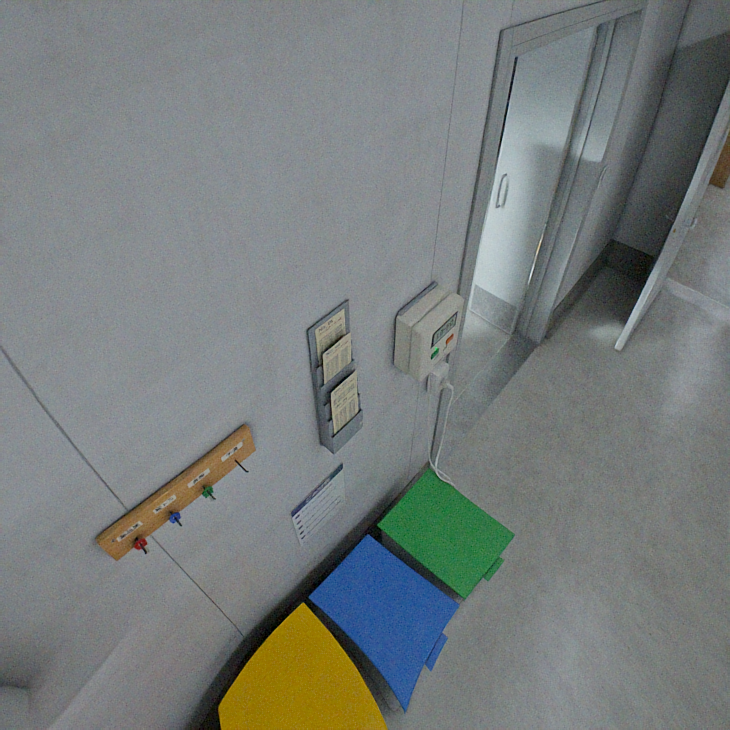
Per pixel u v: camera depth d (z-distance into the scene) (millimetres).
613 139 2363
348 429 1249
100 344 626
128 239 597
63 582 751
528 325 3129
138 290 640
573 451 2540
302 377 1062
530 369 2993
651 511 2229
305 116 737
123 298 627
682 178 3129
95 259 572
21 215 478
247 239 754
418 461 2142
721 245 4041
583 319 3340
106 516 761
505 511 2284
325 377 1089
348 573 1564
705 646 1882
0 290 488
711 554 2089
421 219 1171
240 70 617
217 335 796
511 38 1101
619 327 3277
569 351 3109
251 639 1584
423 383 1720
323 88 741
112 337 637
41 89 442
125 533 786
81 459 672
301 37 667
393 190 1018
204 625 1238
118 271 604
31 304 525
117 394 683
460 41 970
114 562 827
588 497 2319
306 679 1318
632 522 2190
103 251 576
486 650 1793
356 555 1618
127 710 1104
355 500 1715
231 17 574
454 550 1631
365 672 1738
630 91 2249
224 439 936
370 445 1579
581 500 2308
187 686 1317
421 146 1028
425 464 2255
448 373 1860
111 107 510
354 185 906
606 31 2002
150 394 735
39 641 779
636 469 2426
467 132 1159
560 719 1701
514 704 1704
